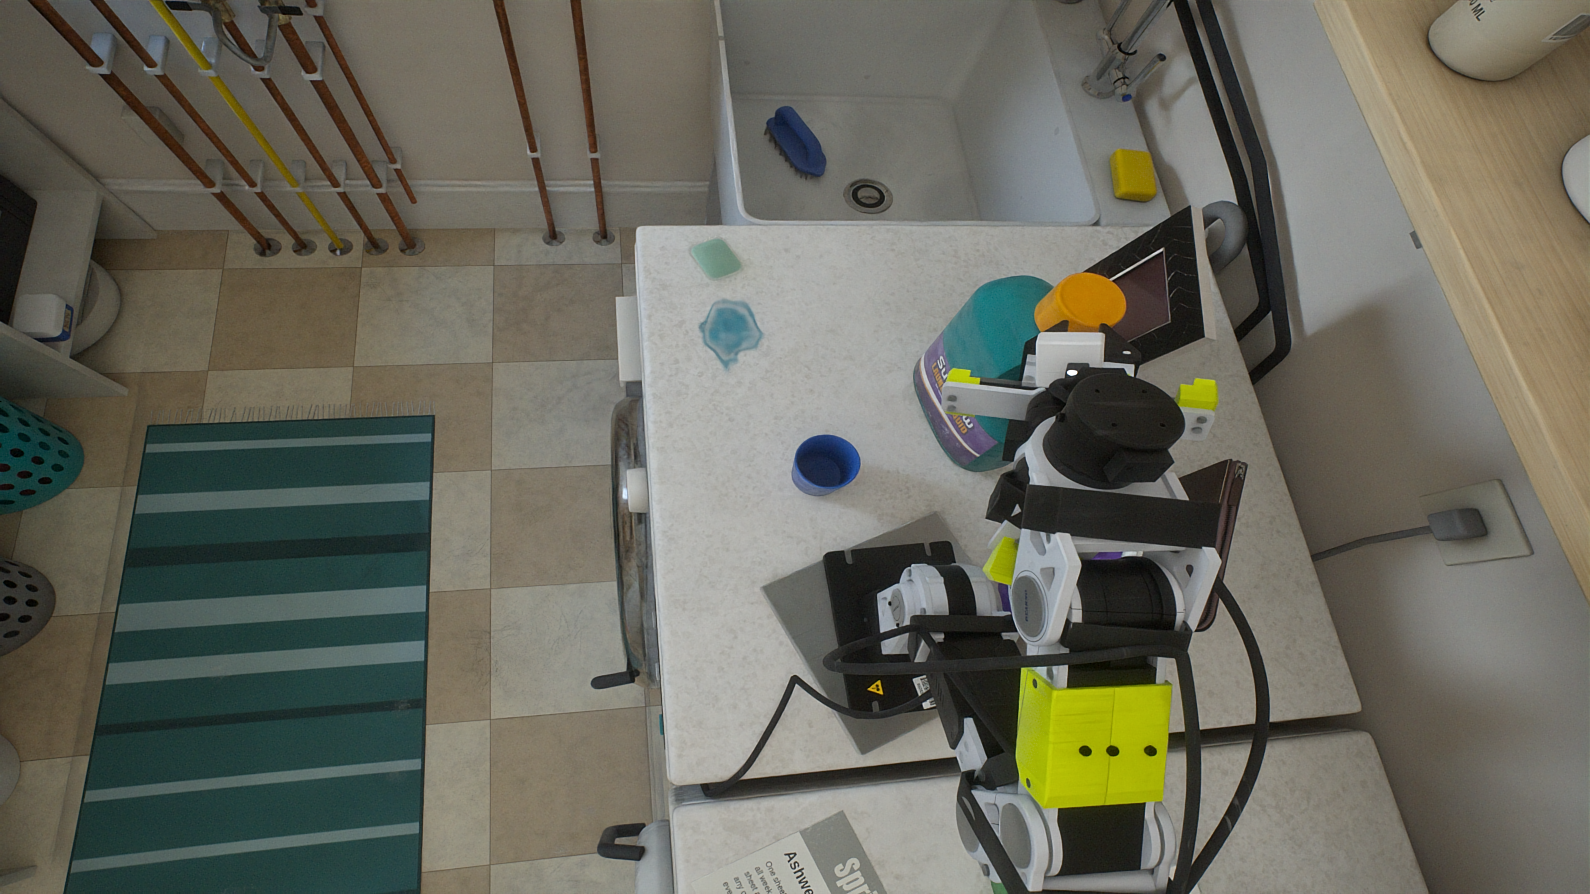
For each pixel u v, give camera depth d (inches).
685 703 29.56
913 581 26.12
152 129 58.26
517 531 68.80
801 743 29.57
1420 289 32.66
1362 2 23.29
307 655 63.02
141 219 72.11
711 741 29.20
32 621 59.92
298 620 63.85
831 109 61.07
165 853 57.28
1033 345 21.37
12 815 57.19
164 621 62.59
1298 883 29.99
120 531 64.74
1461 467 31.44
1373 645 35.75
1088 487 16.71
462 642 65.05
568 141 68.03
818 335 35.73
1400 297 33.53
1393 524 34.45
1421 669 33.58
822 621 30.64
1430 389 32.49
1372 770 31.88
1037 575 16.37
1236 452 36.32
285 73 57.96
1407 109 21.92
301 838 58.61
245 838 58.18
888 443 34.30
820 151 56.14
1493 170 21.48
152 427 67.77
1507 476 29.80
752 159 58.45
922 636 23.31
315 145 65.76
